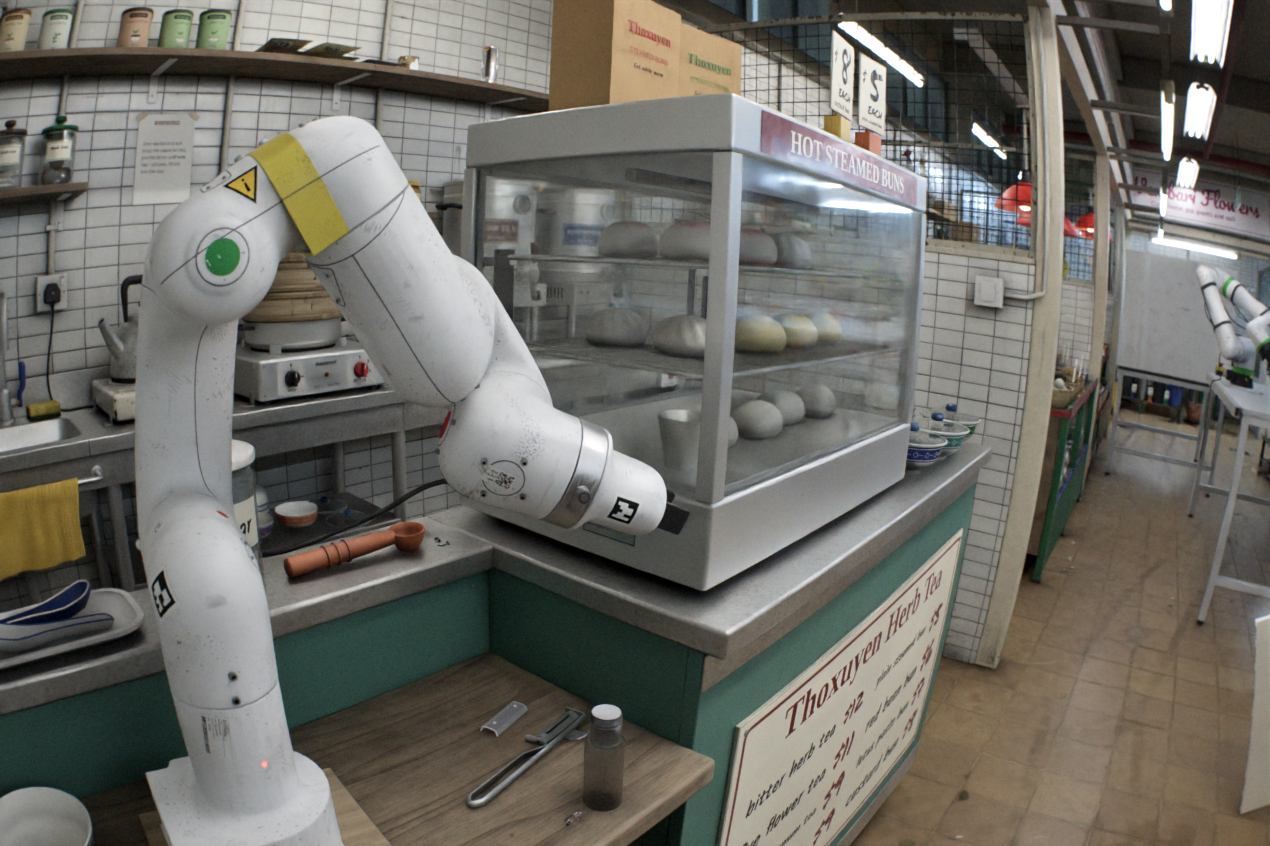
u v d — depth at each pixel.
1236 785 1.368
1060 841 1.379
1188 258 7.972
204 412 0.502
